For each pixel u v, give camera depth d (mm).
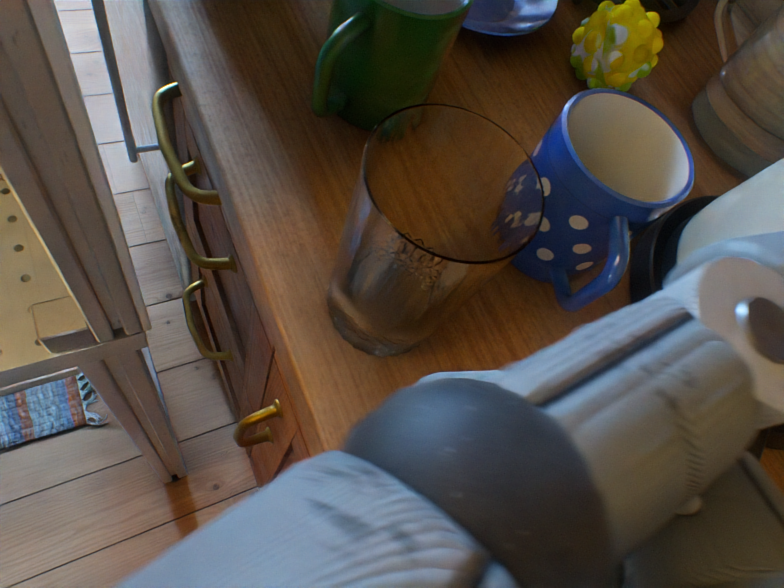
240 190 335
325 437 286
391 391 306
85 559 986
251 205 332
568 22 493
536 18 455
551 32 481
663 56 509
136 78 843
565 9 500
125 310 362
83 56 1432
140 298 355
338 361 305
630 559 61
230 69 372
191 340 1196
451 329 332
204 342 1201
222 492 1087
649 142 326
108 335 384
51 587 958
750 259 61
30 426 1046
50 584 959
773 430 333
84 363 409
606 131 337
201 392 1156
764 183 319
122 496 1041
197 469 1093
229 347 825
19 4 167
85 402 1087
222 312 787
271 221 331
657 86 487
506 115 423
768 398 50
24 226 411
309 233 335
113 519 1022
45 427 1051
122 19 790
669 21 513
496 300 349
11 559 960
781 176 308
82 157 232
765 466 348
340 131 374
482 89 428
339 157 365
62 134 216
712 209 353
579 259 330
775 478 346
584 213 295
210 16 387
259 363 602
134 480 1057
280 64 386
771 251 60
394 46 313
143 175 1333
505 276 359
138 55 728
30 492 1007
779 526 52
